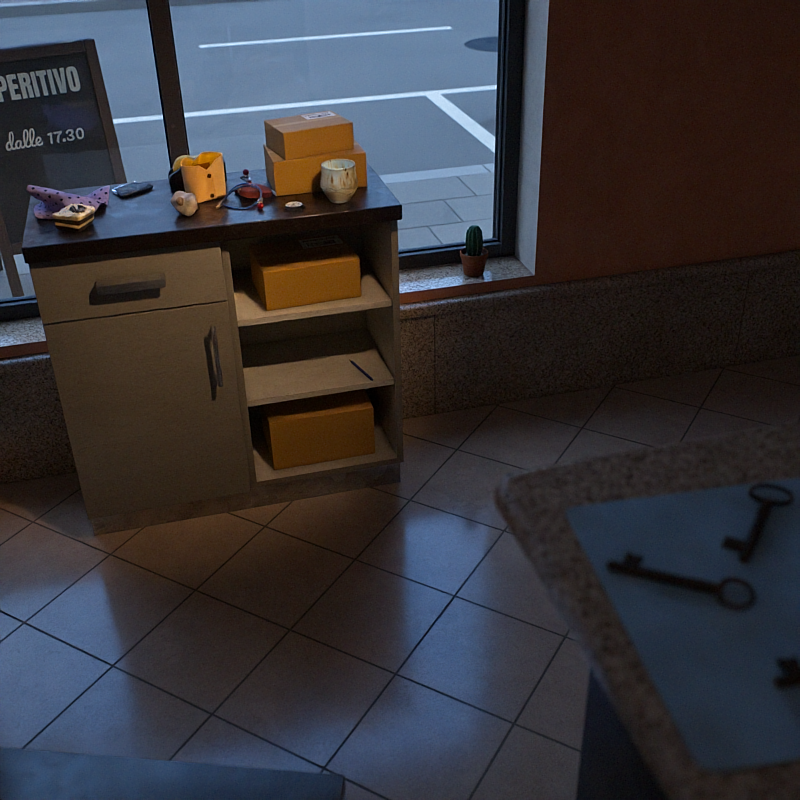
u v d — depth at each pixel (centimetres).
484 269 318.0
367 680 227.7
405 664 231.7
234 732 215.6
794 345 353.9
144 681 229.1
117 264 232.8
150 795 150.4
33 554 269.7
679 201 313.6
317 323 295.1
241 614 247.5
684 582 90.8
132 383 249.1
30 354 282.0
